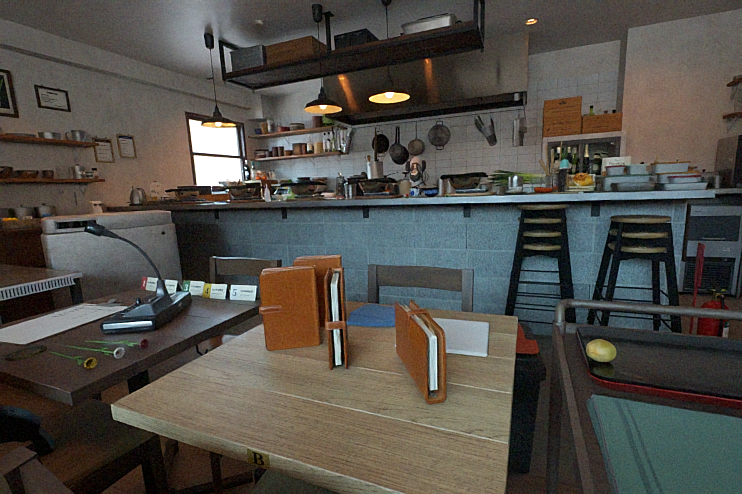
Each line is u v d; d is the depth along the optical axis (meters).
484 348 0.794
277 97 5.524
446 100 3.864
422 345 0.599
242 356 0.814
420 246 2.806
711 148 3.440
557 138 3.631
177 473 1.435
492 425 0.547
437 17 2.687
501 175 2.755
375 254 2.967
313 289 0.830
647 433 0.519
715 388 0.613
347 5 2.853
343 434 0.541
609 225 2.298
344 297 0.753
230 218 3.501
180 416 0.602
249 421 0.581
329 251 3.133
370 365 0.748
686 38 3.374
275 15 2.965
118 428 1.009
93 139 3.540
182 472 1.439
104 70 3.523
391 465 0.477
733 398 0.569
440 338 0.603
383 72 4.072
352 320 0.983
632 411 0.567
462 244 2.678
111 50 3.527
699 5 3.105
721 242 3.134
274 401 0.634
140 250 1.046
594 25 3.421
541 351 2.333
